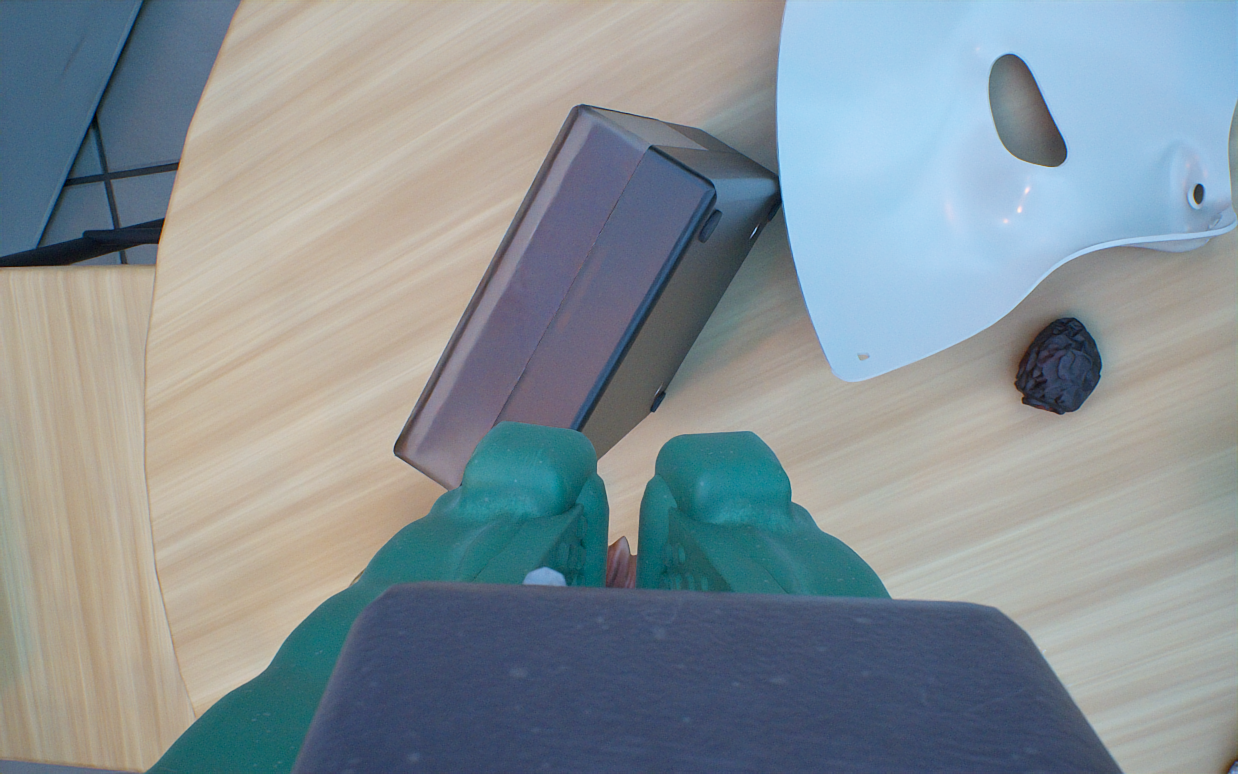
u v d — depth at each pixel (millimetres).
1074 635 391
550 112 392
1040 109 357
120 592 821
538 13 386
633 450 412
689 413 405
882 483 394
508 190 402
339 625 118
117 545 812
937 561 396
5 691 866
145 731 844
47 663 850
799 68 341
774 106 375
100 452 798
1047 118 357
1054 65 346
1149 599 382
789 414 396
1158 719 391
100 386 786
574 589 53
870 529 399
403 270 417
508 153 399
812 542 142
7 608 848
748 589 127
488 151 400
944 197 355
